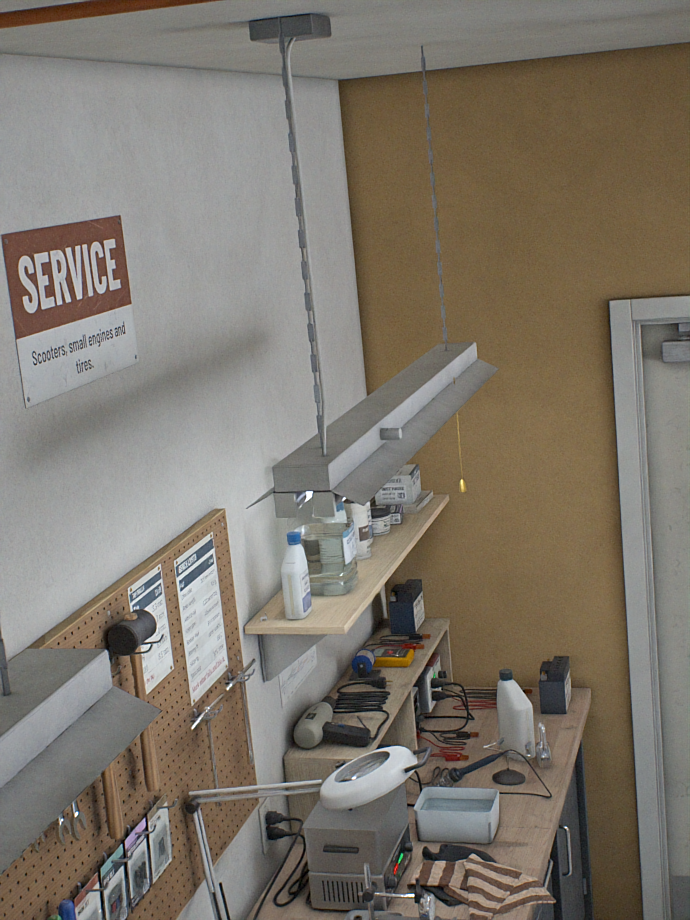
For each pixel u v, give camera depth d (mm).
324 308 3966
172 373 2925
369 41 2782
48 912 2305
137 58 2659
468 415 4298
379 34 2634
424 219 4198
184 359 2989
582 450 4233
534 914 3534
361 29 2486
